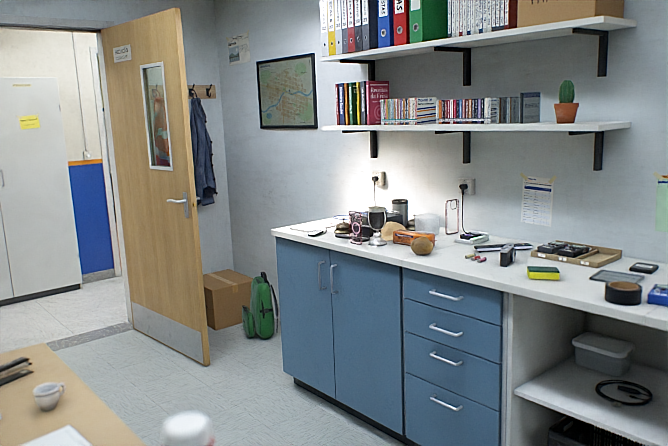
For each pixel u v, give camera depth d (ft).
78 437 4.574
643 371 7.242
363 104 9.748
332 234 9.460
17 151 15.669
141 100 11.719
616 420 6.171
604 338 7.506
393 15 8.687
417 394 8.010
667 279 6.462
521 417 7.111
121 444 4.478
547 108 8.016
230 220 15.170
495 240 8.601
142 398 10.440
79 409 5.043
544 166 8.181
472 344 7.140
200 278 11.284
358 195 11.239
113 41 12.182
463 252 7.985
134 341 13.096
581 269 6.970
